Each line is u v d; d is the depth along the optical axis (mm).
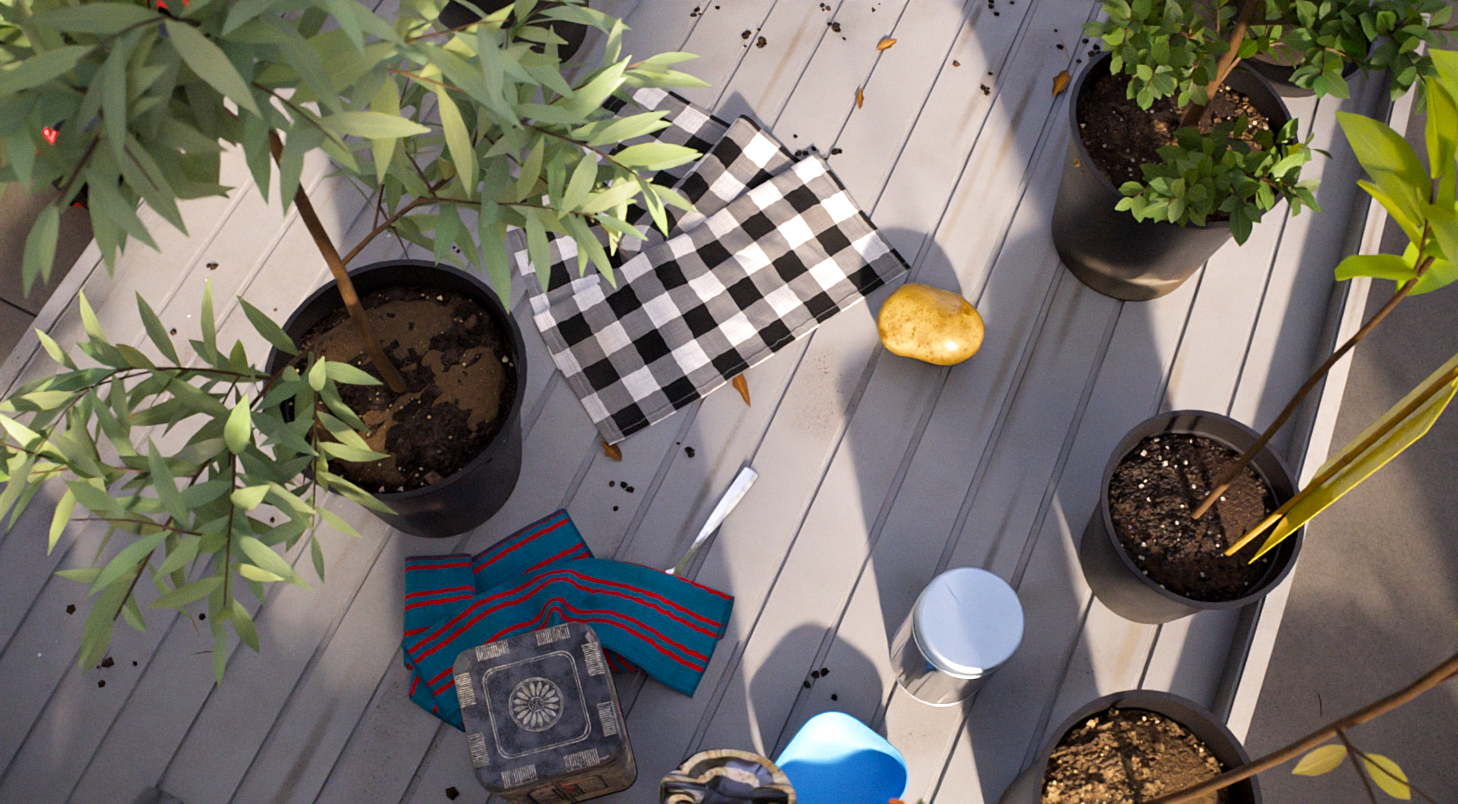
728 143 1259
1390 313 2067
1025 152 1287
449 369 1004
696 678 1069
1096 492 1139
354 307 863
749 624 1094
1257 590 959
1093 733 849
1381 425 786
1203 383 1183
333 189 1268
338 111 475
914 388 1180
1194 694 1064
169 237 1246
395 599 1098
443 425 983
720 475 1145
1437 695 1804
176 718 1053
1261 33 1013
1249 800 814
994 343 1199
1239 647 1054
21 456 667
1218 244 1102
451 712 1047
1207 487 1006
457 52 551
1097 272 1186
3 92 397
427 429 977
